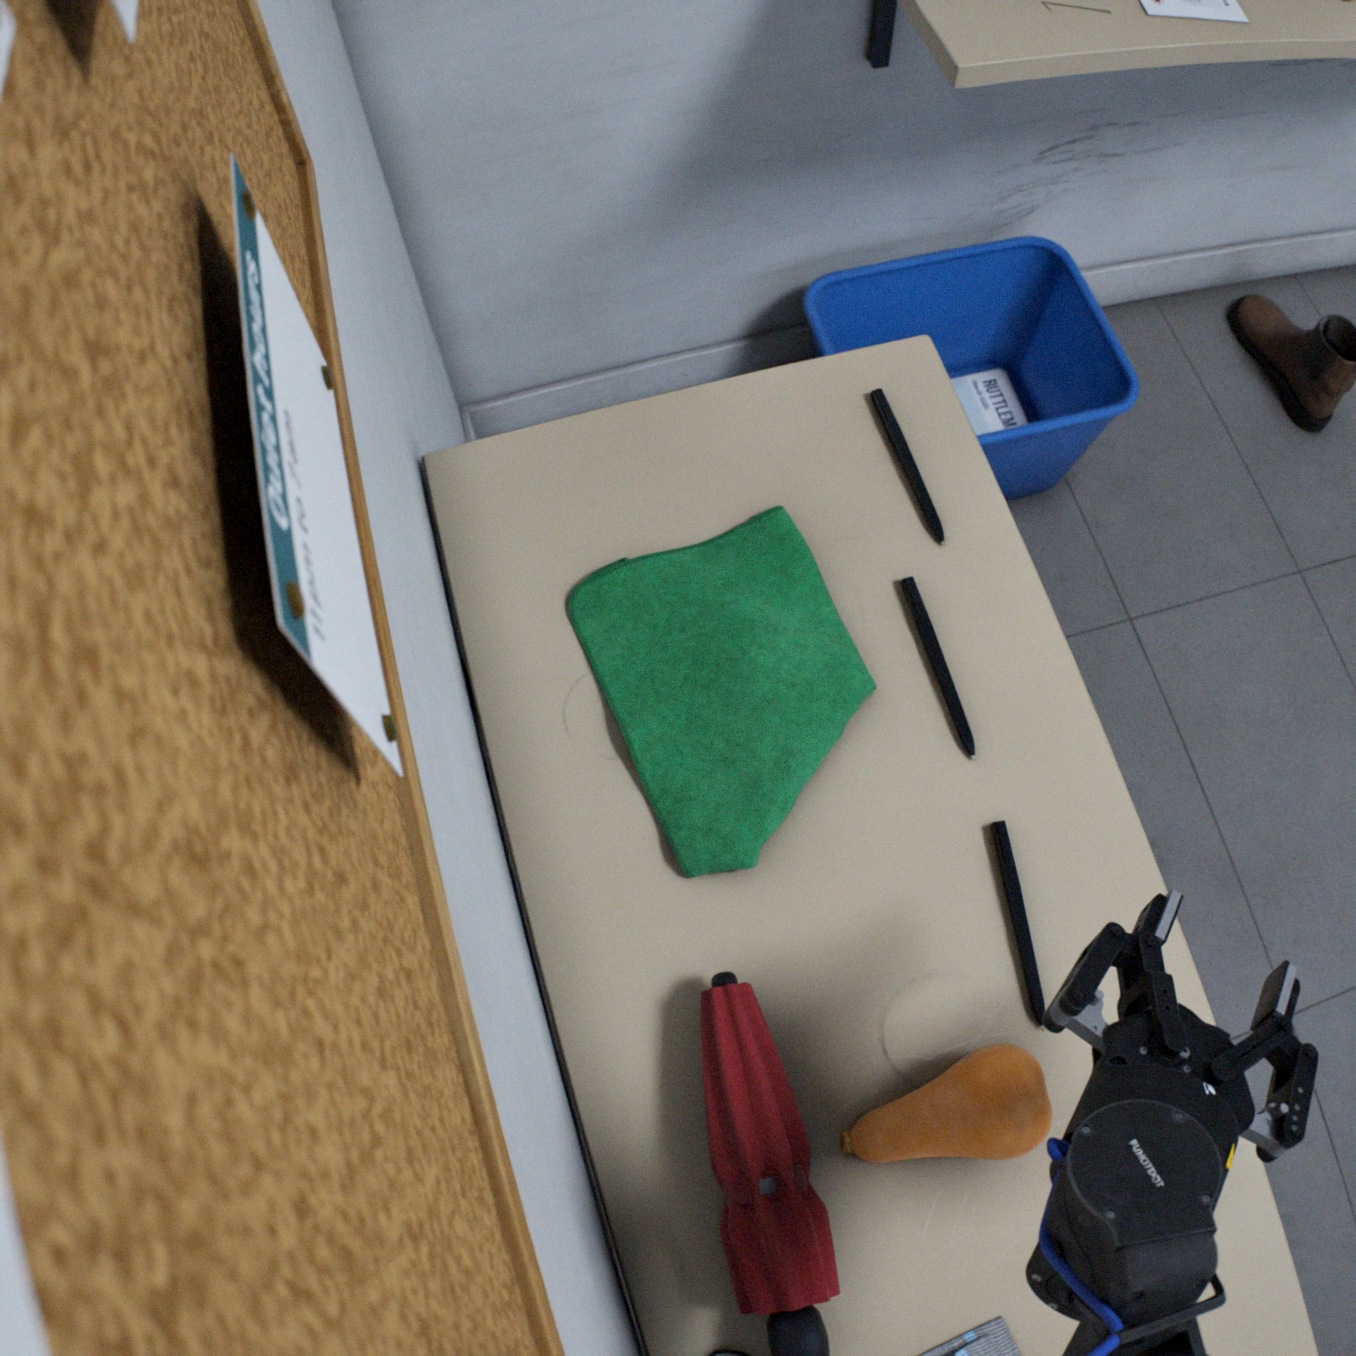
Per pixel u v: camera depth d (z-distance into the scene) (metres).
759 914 0.754
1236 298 1.931
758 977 0.739
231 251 0.346
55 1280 0.108
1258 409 1.843
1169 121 1.537
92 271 0.210
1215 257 1.857
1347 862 1.562
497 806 0.815
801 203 1.534
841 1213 0.684
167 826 0.189
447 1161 0.318
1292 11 1.013
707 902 0.757
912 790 0.783
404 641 0.585
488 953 0.576
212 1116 0.170
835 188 1.523
